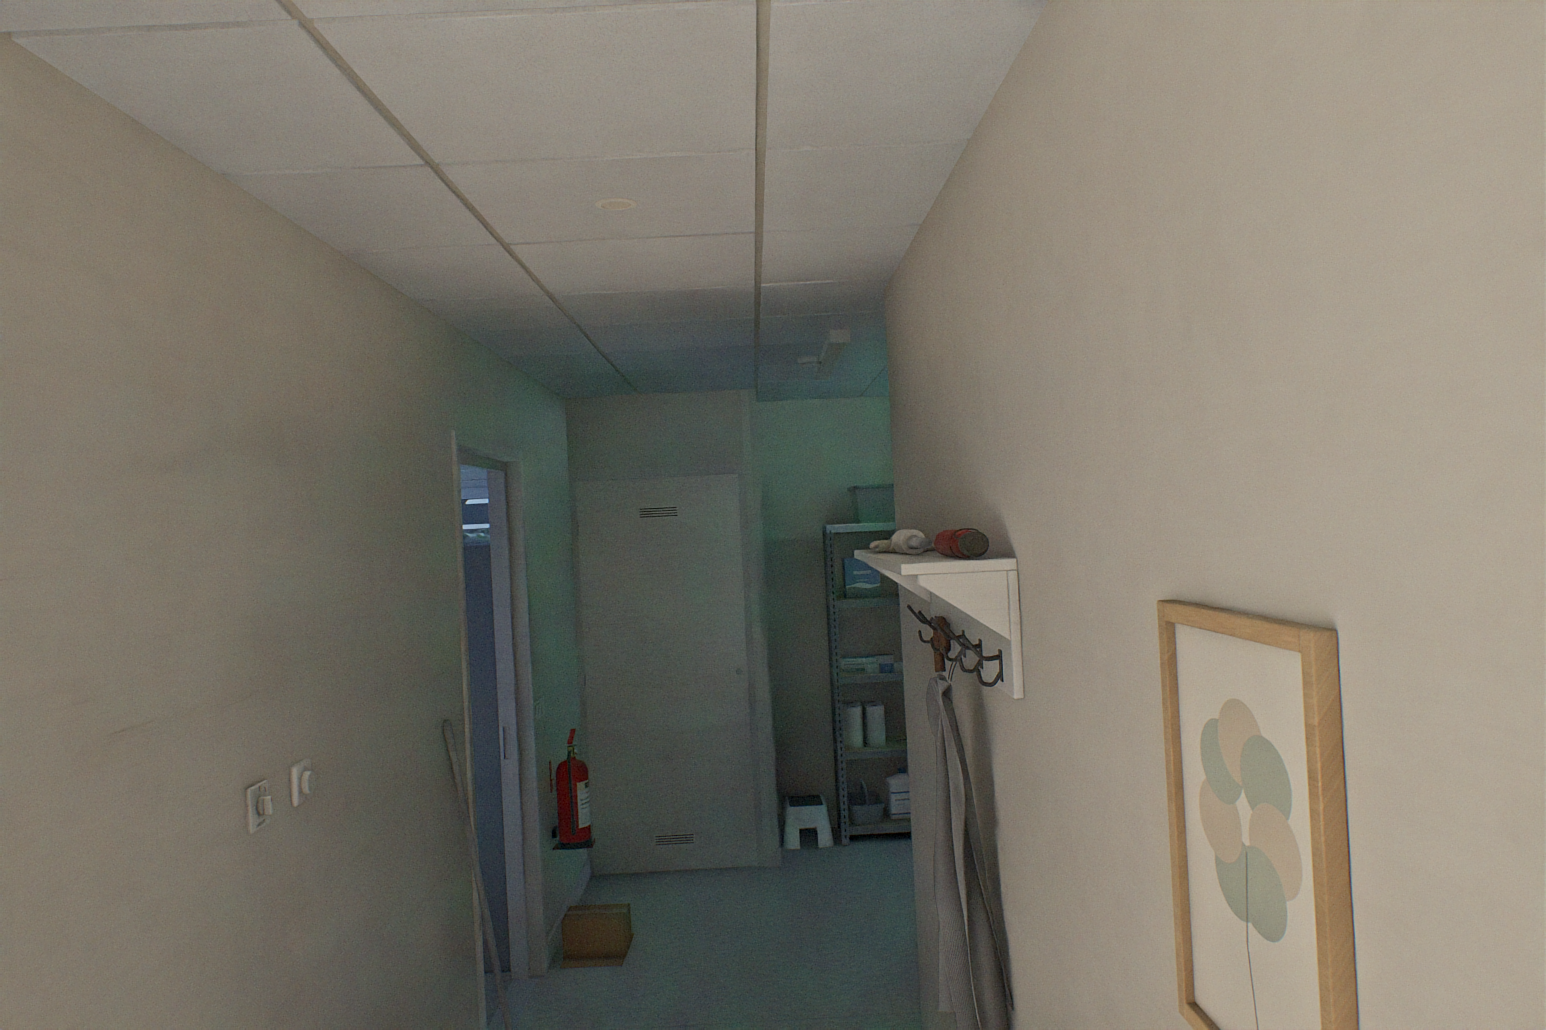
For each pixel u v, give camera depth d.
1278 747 0.977
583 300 3.538
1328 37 0.858
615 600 6.103
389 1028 2.869
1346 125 0.839
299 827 2.381
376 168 2.186
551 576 5.461
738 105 1.947
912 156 2.272
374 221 2.543
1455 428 0.728
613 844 6.090
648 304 3.655
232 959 2.058
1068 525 1.633
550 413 5.661
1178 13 1.141
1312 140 0.889
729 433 6.142
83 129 1.719
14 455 1.519
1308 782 0.902
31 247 1.578
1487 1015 0.725
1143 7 1.236
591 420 6.132
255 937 2.154
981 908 2.177
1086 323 1.499
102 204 1.760
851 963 4.736
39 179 1.604
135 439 1.821
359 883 2.711
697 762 6.101
